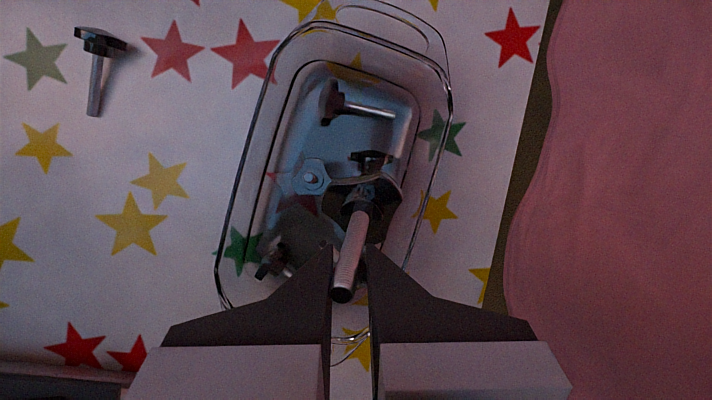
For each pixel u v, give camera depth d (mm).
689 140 209
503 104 336
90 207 311
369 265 120
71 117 301
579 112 304
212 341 83
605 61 272
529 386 71
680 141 214
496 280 617
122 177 311
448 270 352
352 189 157
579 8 300
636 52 246
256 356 76
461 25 323
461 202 345
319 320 89
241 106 313
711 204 187
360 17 313
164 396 69
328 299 106
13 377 280
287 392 70
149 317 329
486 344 79
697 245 184
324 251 132
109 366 331
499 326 86
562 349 280
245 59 308
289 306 95
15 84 293
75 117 301
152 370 74
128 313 327
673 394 186
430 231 345
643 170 233
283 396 69
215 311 334
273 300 98
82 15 292
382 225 163
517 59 332
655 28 229
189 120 310
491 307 618
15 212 306
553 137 332
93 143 305
